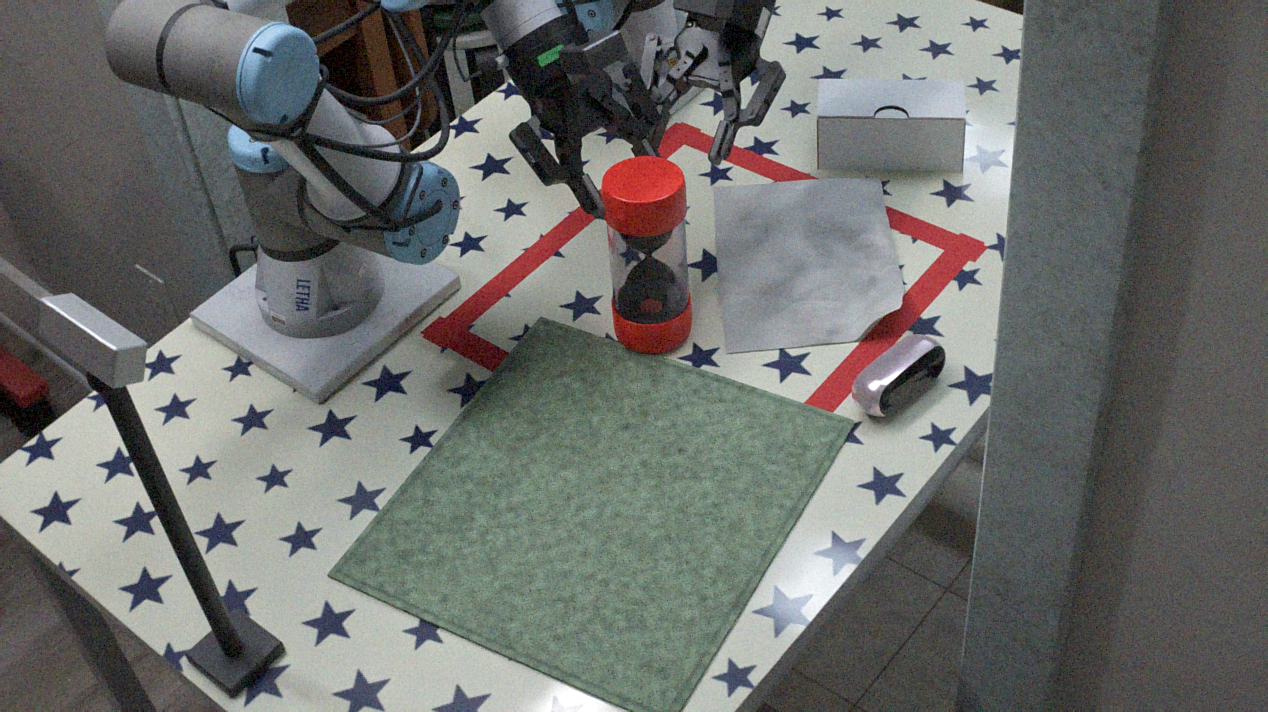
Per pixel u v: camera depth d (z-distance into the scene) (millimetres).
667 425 1341
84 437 1402
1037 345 987
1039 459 1050
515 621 1199
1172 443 979
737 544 1236
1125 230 882
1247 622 1026
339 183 1183
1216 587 1028
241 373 1447
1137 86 815
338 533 1288
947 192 1549
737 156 1625
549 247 1542
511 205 1599
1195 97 815
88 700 2049
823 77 1721
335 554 1271
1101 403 982
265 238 1401
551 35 1312
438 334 1461
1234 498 968
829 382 1366
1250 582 1002
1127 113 830
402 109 2315
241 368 1453
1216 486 974
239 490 1335
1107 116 841
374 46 2163
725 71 1379
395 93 1246
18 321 2621
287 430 1385
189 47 1107
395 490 1319
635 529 1258
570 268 1515
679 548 1238
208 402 1422
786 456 1301
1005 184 1550
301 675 1181
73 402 2505
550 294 1489
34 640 2135
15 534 1341
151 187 1890
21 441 2446
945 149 1554
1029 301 970
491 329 1460
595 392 1379
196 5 1140
